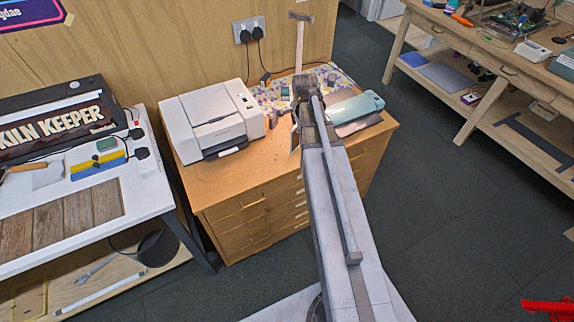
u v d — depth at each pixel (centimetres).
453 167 215.0
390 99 264.8
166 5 103.7
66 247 85.0
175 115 106.7
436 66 245.0
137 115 120.1
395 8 357.6
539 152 185.4
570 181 171.1
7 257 82.8
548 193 200.5
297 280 164.0
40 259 83.1
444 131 238.7
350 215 49.3
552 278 164.5
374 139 126.9
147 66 116.3
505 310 154.1
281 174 107.8
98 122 109.2
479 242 178.1
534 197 198.4
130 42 106.9
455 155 222.3
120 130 115.0
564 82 151.4
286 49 143.4
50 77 102.6
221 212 109.2
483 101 195.9
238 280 164.0
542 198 197.9
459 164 216.8
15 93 101.0
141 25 104.5
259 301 157.0
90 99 101.7
